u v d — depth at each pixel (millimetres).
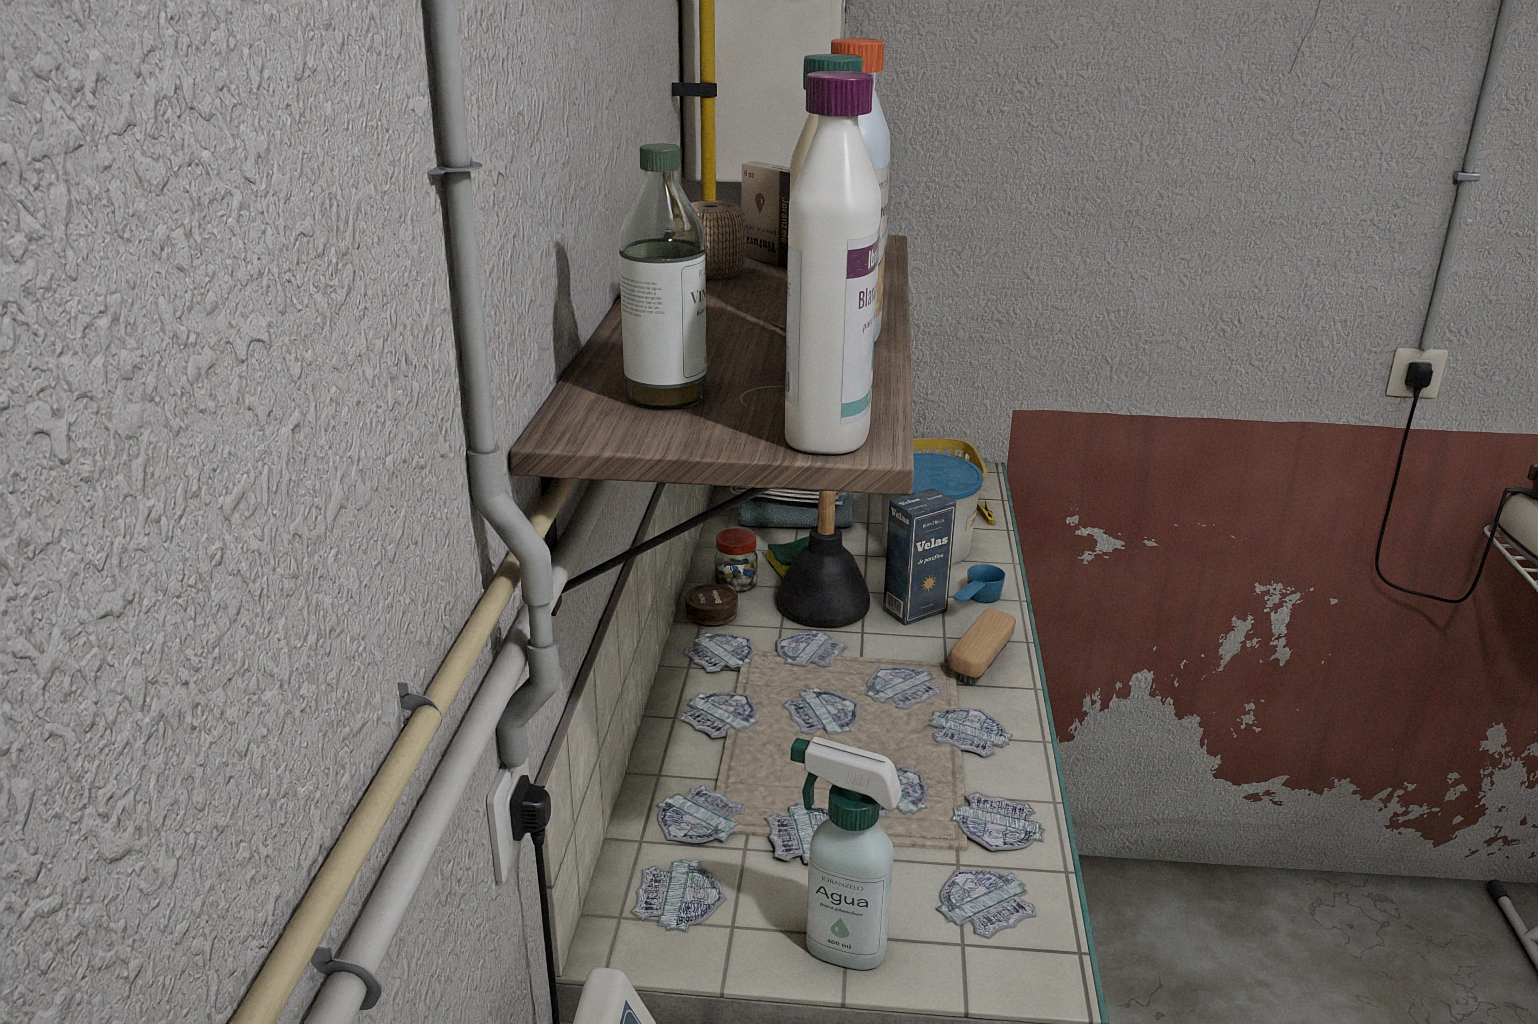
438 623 785
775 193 1342
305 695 600
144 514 456
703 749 1433
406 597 728
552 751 1071
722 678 1565
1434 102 1853
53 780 410
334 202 603
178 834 490
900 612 1683
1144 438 2137
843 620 1673
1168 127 1909
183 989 498
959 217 2002
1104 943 2330
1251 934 2351
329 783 632
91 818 432
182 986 497
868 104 826
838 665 1586
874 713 1493
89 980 434
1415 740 2351
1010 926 1185
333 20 590
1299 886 2467
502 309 886
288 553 575
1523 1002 2197
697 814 1323
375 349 663
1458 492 2122
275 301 549
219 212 497
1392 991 2223
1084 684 2367
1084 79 1890
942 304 2069
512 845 955
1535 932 2299
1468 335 2003
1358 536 2177
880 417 972
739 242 1308
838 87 810
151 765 469
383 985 719
